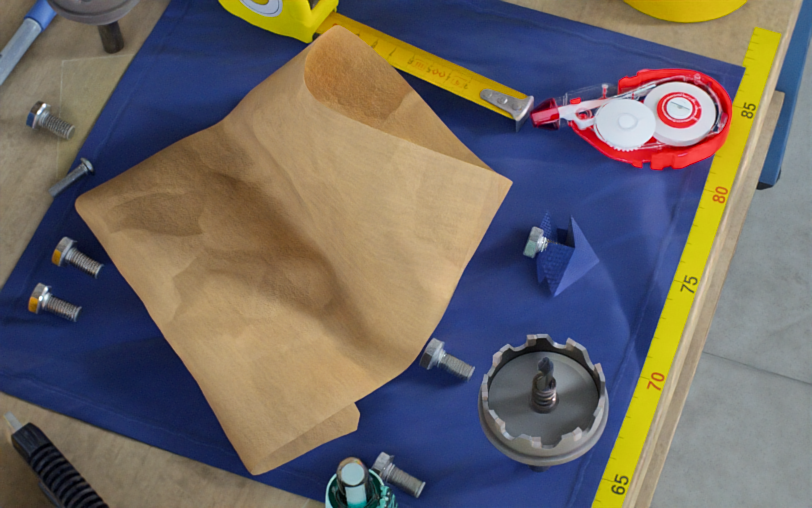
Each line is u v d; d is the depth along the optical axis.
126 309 0.753
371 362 0.730
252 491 0.706
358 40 0.787
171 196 0.766
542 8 0.839
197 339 0.719
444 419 0.720
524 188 0.781
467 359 0.735
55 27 0.843
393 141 0.709
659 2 0.823
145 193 0.767
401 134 0.796
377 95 0.800
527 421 0.658
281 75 0.761
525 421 0.658
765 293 1.682
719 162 0.786
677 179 0.781
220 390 0.711
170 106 0.812
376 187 0.714
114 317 0.751
